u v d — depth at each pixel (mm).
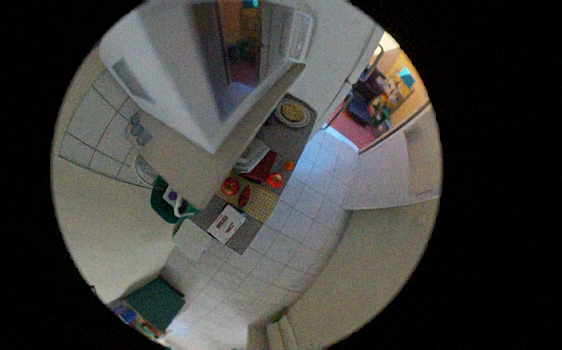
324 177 1494
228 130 209
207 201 218
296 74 308
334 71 405
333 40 244
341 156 1575
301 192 1451
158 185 413
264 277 1154
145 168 449
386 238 493
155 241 772
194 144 239
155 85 80
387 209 665
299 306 811
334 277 809
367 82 1141
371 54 157
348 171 1504
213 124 159
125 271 400
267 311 942
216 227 494
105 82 111
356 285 450
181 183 217
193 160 229
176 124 176
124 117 249
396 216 490
